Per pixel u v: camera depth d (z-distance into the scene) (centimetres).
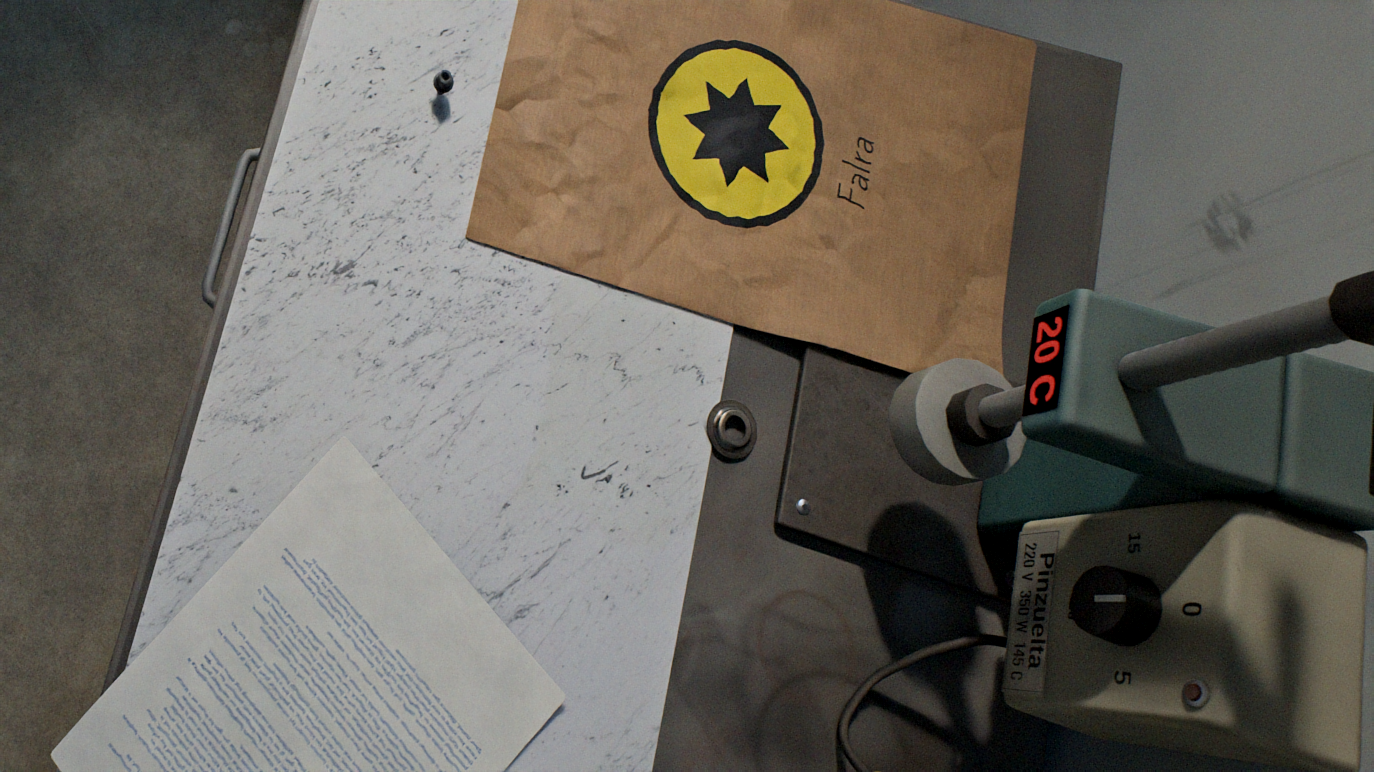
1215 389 47.2
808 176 70.7
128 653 64.1
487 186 70.2
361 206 70.0
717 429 66.5
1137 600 49.4
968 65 72.5
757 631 64.4
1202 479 47.2
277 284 68.9
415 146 71.0
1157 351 45.5
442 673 63.5
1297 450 46.7
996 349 67.7
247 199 70.5
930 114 71.7
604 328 68.3
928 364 66.9
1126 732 52.5
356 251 69.4
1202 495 50.0
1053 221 70.2
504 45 72.6
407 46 72.6
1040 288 69.2
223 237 77.6
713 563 65.3
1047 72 72.6
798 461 65.9
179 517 65.6
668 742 63.0
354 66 72.3
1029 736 63.1
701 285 68.7
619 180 70.4
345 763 62.4
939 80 72.3
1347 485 46.3
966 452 57.3
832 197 70.4
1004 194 70.4
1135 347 47.6
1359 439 46.8
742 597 64.8
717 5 73.2
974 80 72.3
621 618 64.3
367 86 71.9
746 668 63.9
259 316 68.4
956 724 63.2
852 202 70.3
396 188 70.3
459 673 63.5
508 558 65.1
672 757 62.8
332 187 70.3
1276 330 40.5
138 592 64.9
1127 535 52.3
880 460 65.9
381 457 66.4
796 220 70.0
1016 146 71.1
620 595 64.6
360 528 65.4
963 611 64.7
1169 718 47.6
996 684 63.8
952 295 68.9
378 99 71.7
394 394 67.3
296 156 70.8
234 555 65.0
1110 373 47.4
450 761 62.4
